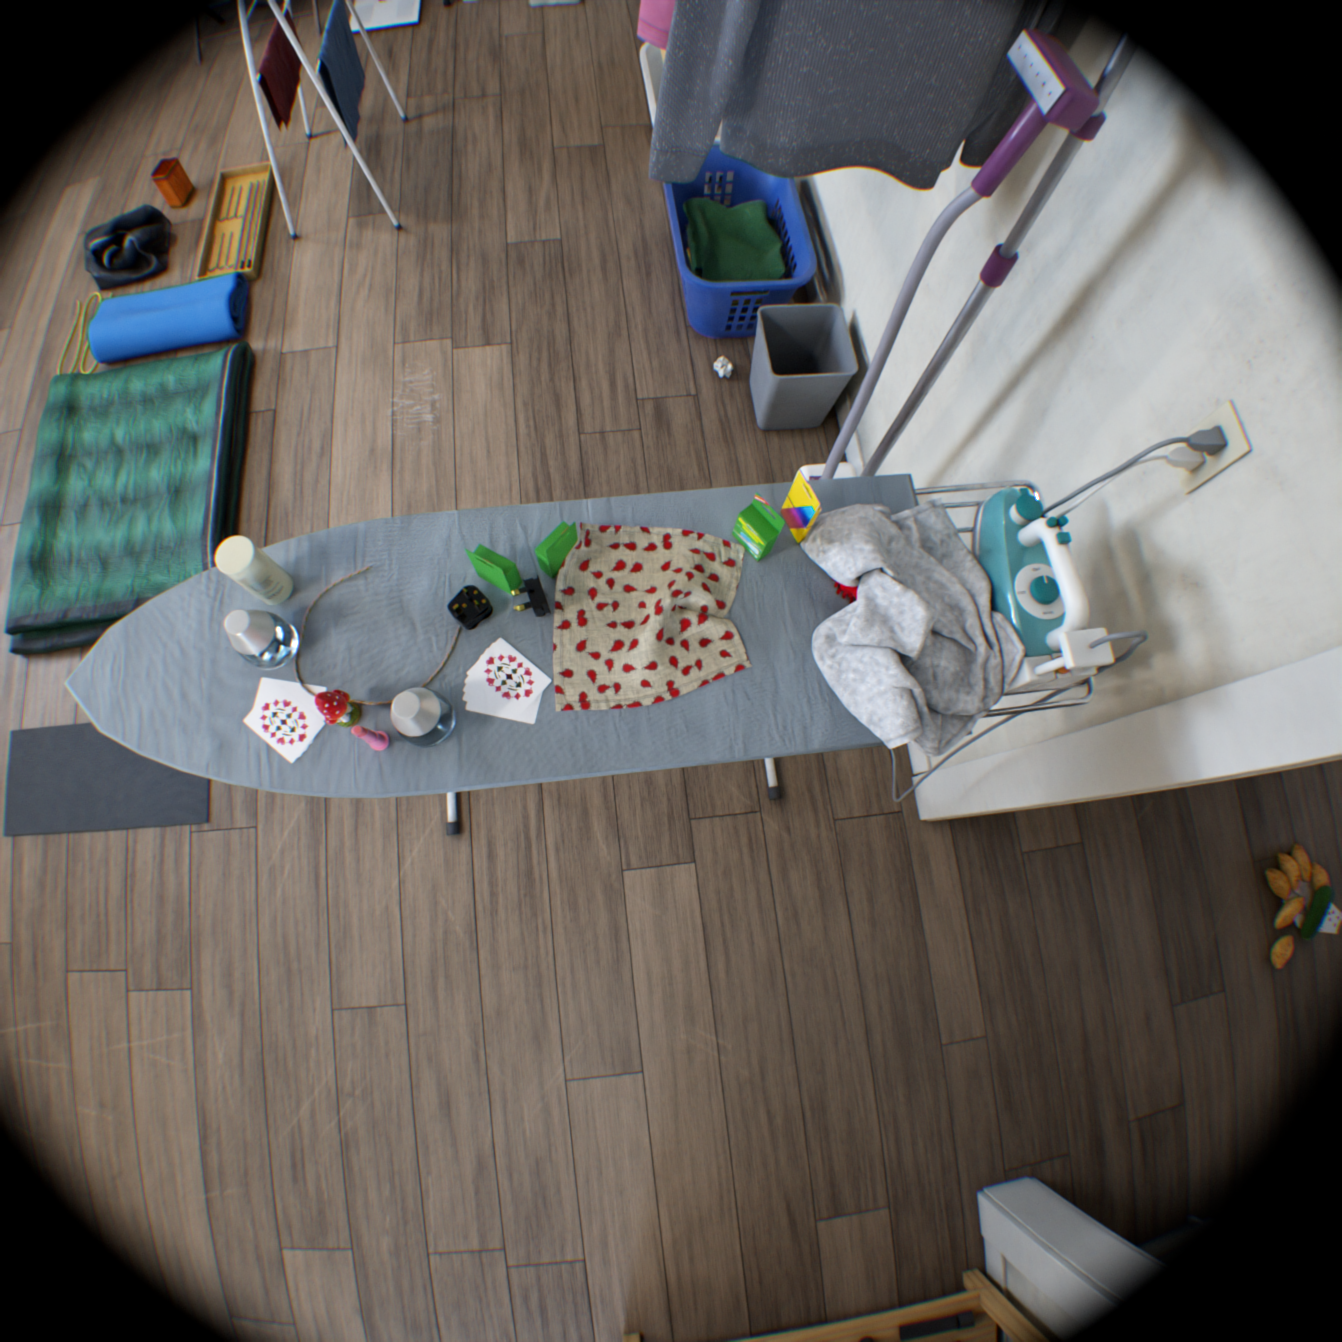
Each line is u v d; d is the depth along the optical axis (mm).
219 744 835
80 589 1750
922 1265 1441
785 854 1689
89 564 1777
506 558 848
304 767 831
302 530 1871
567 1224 1452
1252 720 742
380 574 900
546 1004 1580
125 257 2027
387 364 2022
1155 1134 1523
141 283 2096
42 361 2009
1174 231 764
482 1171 1476
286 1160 1460
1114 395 934
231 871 1630
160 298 1991
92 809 1646
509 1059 1545
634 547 920
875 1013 1597
